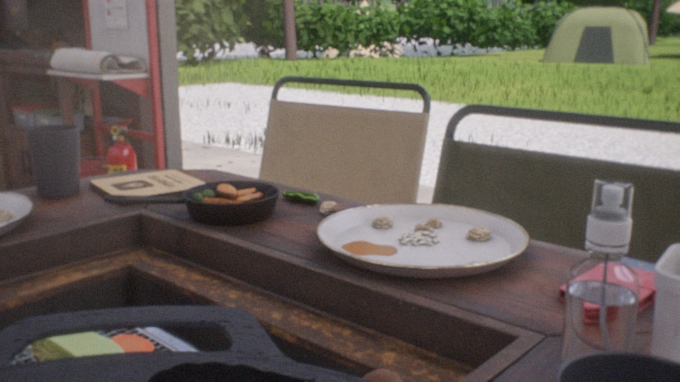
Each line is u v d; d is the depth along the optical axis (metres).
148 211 1.069
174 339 0.758
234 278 0.930
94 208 1.083
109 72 2.837
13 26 3.441
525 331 0.656
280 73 13.789
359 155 1.850
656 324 0.505
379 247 0.882
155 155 2.975
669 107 8.275
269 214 1.026
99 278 0.957
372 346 0.741
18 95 4.399
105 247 1.026
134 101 3.069
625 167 1.123
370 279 0.790
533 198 1.228
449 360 0.707
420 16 21.415
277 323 0.797
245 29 18.018
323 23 17.939
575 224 1.177
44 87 4.138
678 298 0.486
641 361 0.368
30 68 3.329
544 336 0.647
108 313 0.347
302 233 0.958
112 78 2.764
